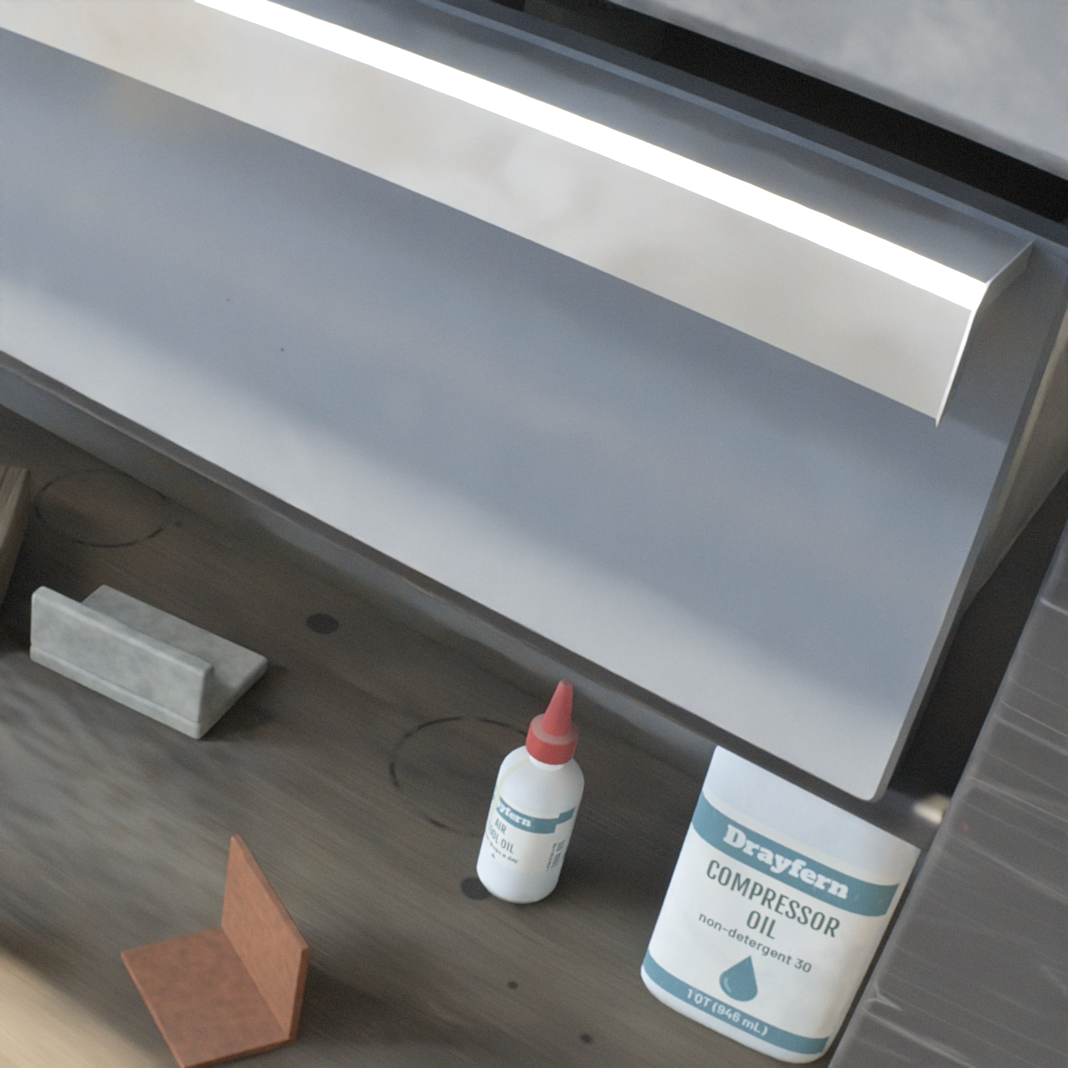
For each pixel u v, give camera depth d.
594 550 0.335
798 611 0.317
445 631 1.214
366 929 0.932
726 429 0.311
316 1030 0.868
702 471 0.316
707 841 0.864
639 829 1.038
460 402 0.338
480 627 1.197
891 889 0.831
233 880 0.880
